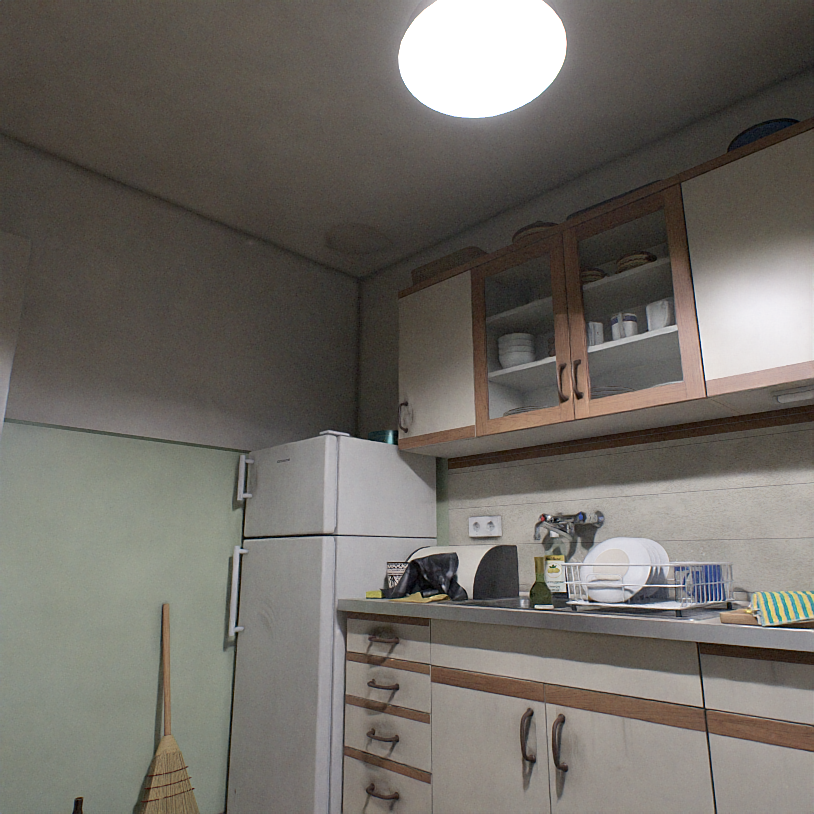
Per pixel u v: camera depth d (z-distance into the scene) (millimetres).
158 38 1818
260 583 2431
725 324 1679
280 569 2353
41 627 2048
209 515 2535
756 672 1272
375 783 1948
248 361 2796
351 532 2295
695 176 1814
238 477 2659
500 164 2403
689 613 1601
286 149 2312
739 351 1641
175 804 2092
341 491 2295
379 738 1910
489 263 2326
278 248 3031
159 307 2538
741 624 1300
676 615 1478
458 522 2604
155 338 2503
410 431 2468
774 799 1213
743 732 1268
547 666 1603
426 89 1310
